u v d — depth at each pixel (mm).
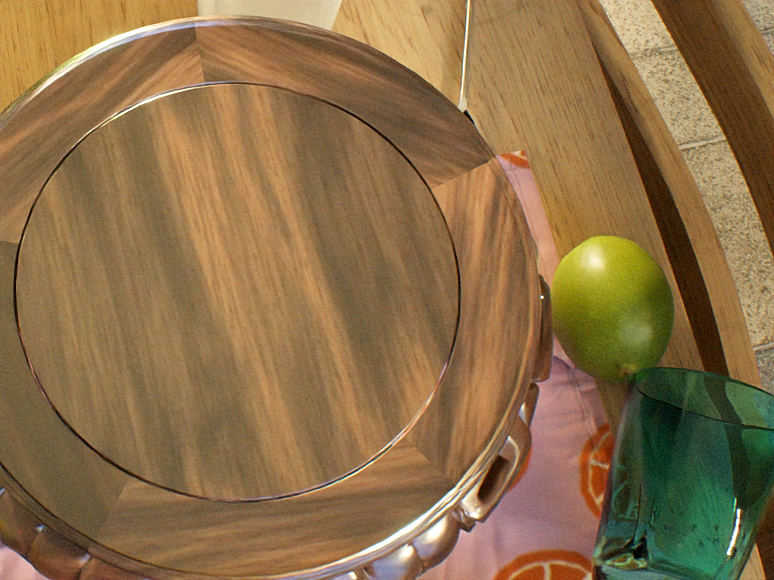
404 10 727
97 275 520
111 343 507
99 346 507
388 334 504
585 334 593
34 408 496
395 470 480
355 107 549
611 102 697
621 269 592
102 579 489
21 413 496
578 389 626
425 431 487
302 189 533
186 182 536
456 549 594
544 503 602
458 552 594
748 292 1413
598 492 603
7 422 494
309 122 546
